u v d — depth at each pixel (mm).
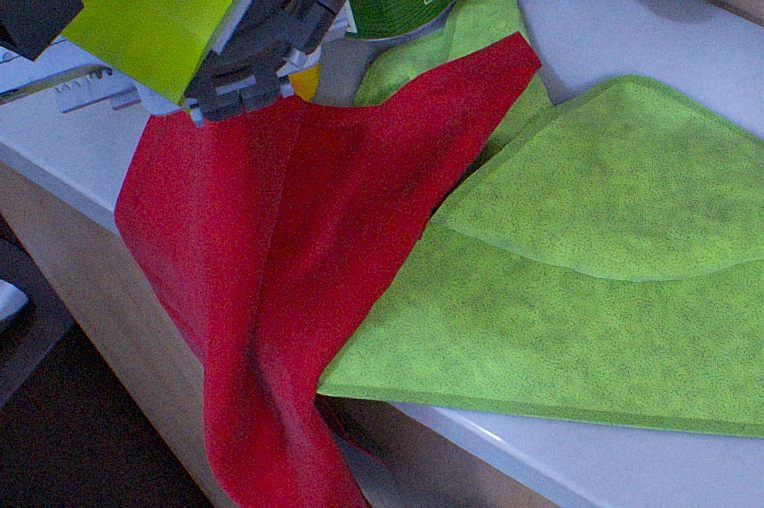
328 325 520
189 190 525
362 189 552
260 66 360
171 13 280
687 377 516
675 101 578
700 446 505
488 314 530
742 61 592
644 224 534
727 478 499
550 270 539
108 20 283
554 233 531
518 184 538
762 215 534
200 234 520
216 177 502
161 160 534
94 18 283
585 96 577
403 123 566
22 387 883
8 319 881
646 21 604
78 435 973
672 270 528
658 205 540
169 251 553
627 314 529
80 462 990
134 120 584
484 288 536
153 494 1104
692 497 496
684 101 578
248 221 510
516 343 524
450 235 548
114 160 573
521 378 517
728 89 585
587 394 513
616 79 585
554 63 593
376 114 572
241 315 525
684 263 527
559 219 533
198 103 356
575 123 559
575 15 606
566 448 506
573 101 571
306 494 582
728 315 528
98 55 289
